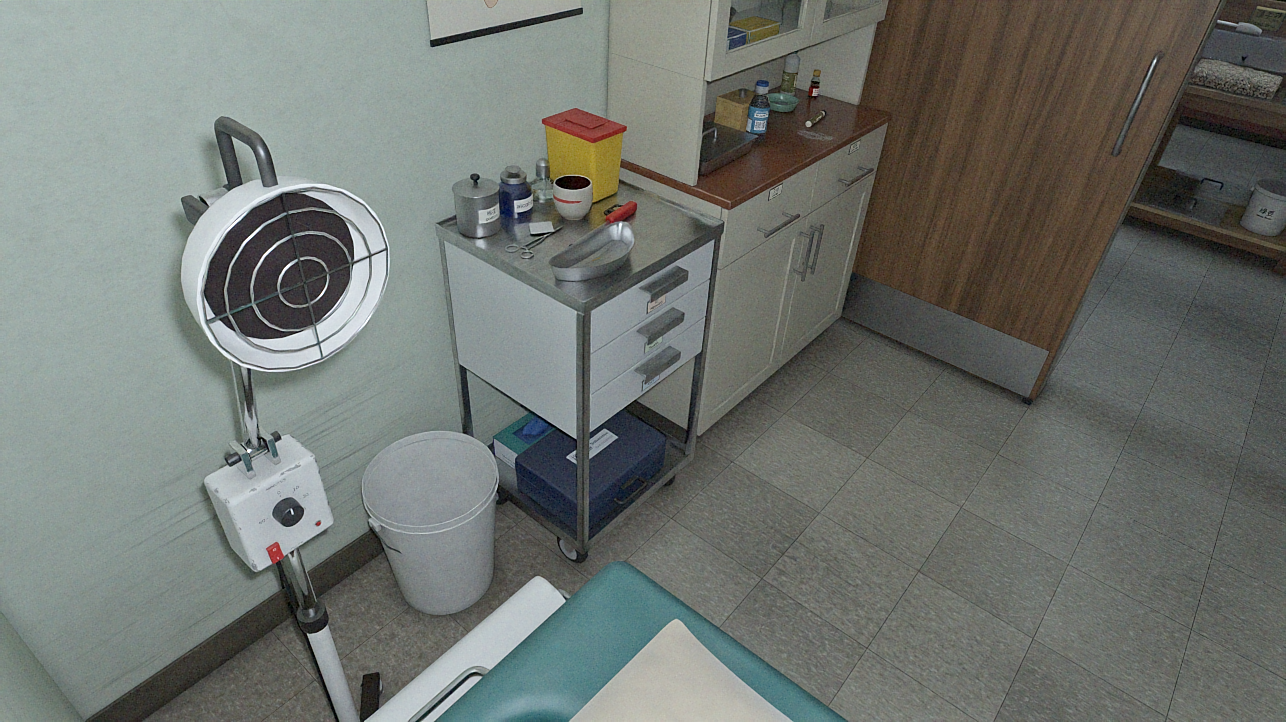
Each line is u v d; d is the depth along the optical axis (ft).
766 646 6.116
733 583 6.579
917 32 7.776
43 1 3.349
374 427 5.968
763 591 6.531
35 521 4.259
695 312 5.995
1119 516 7.446
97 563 4.651
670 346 5.882
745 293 7.132
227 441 4.998
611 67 6.271
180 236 4.220
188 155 4.076
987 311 8.605
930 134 8.145
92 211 3.837
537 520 6.485
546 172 5.782
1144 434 8.445
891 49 8.014
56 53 3.460
